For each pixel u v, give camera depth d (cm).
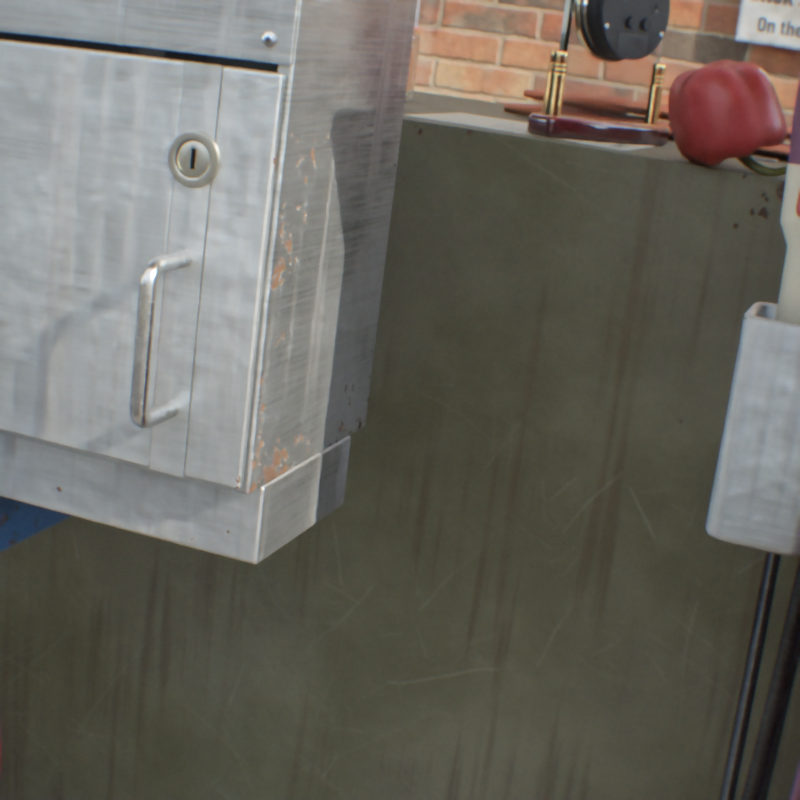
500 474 112.7
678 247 104.5
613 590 111.5
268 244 65.0
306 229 68.0
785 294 62.4
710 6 338.3
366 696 120.7
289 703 123.4
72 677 130.8
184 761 128.5
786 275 62.4
